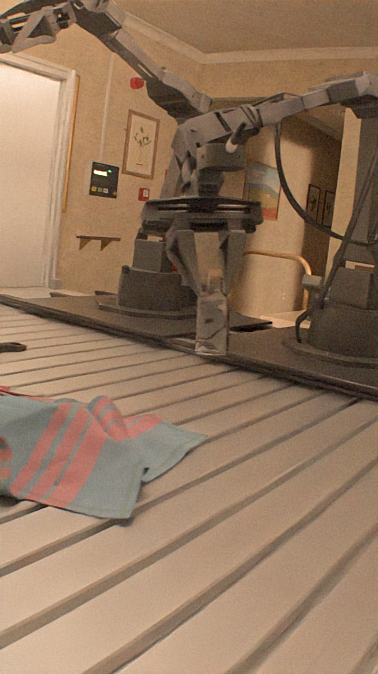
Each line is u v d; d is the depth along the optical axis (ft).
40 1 2.794
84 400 2.162
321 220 27.241
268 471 1.696
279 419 2.204
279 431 2.065
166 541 1.245
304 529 1.362
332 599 1.081
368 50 14.329
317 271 27.964
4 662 0.813
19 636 0.913
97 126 14.236
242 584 1.110
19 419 1.476
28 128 4.818
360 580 1.155
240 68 16.549
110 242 15.066
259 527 1.352
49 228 5.196
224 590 1.149
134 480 1.395
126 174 15.422
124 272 3.782
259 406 2.346
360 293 3.040
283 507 1.470
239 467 1.704
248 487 1.571
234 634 0.954
